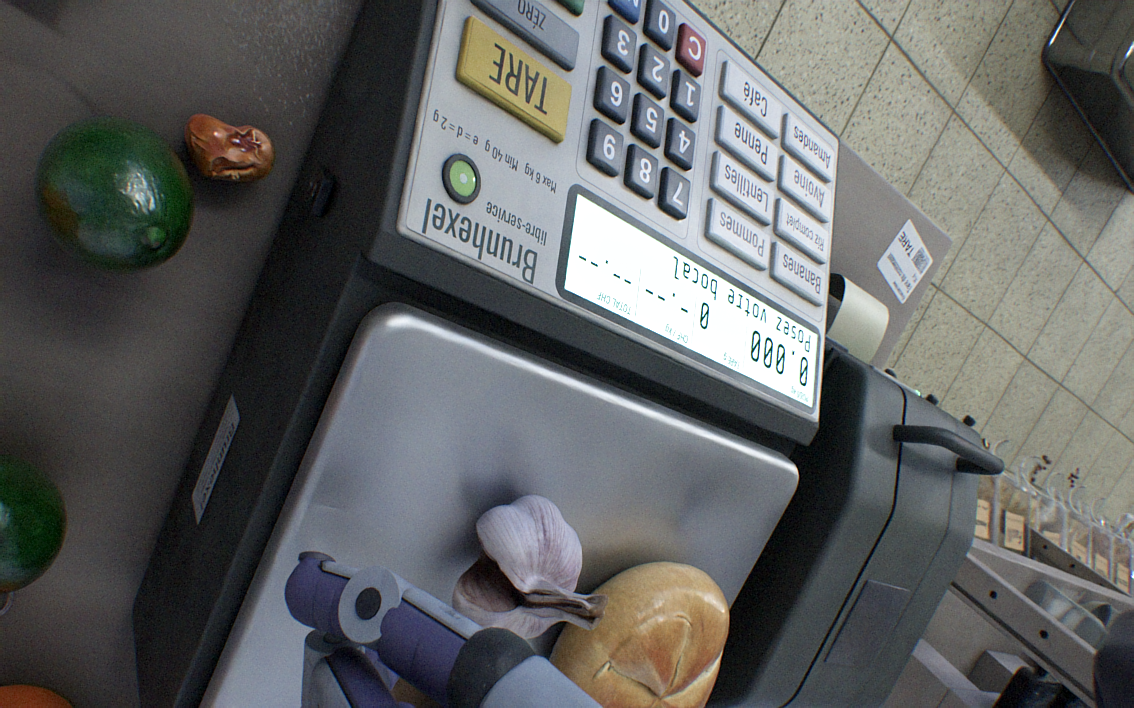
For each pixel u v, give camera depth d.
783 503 0.445
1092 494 3.084
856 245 0.591
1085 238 2.288
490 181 0.306
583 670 0.366
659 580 0.379
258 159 0.342
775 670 0.475
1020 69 1.841
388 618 0.205
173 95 0.336
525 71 0.316
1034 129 1.960
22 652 0.401
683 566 0.396
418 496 0.317
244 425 0.338
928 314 2.053
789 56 1.493
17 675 0.405
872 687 0.552
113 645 0.424
